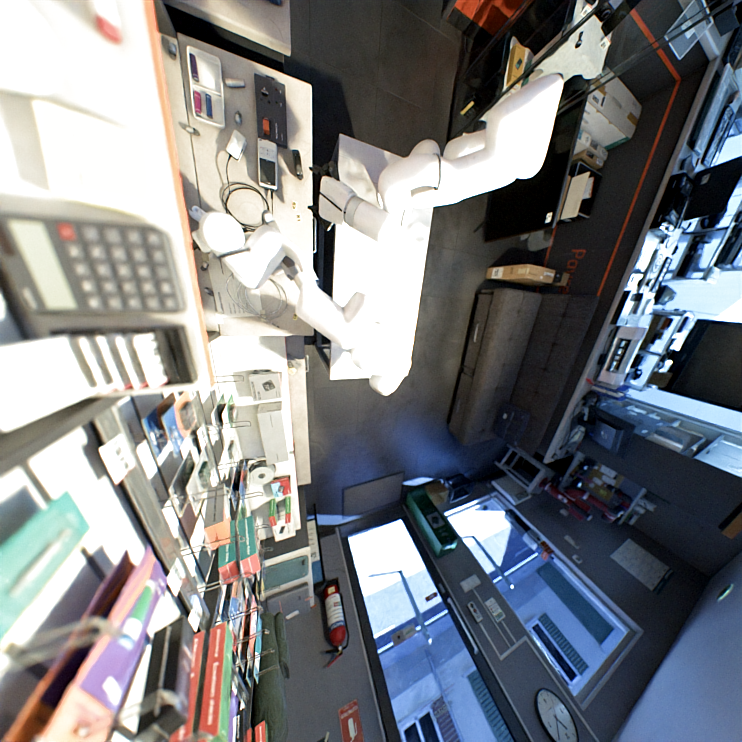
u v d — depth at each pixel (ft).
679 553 8.263
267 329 2.616
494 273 6.817
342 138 2.472
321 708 4.672
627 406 9.479
